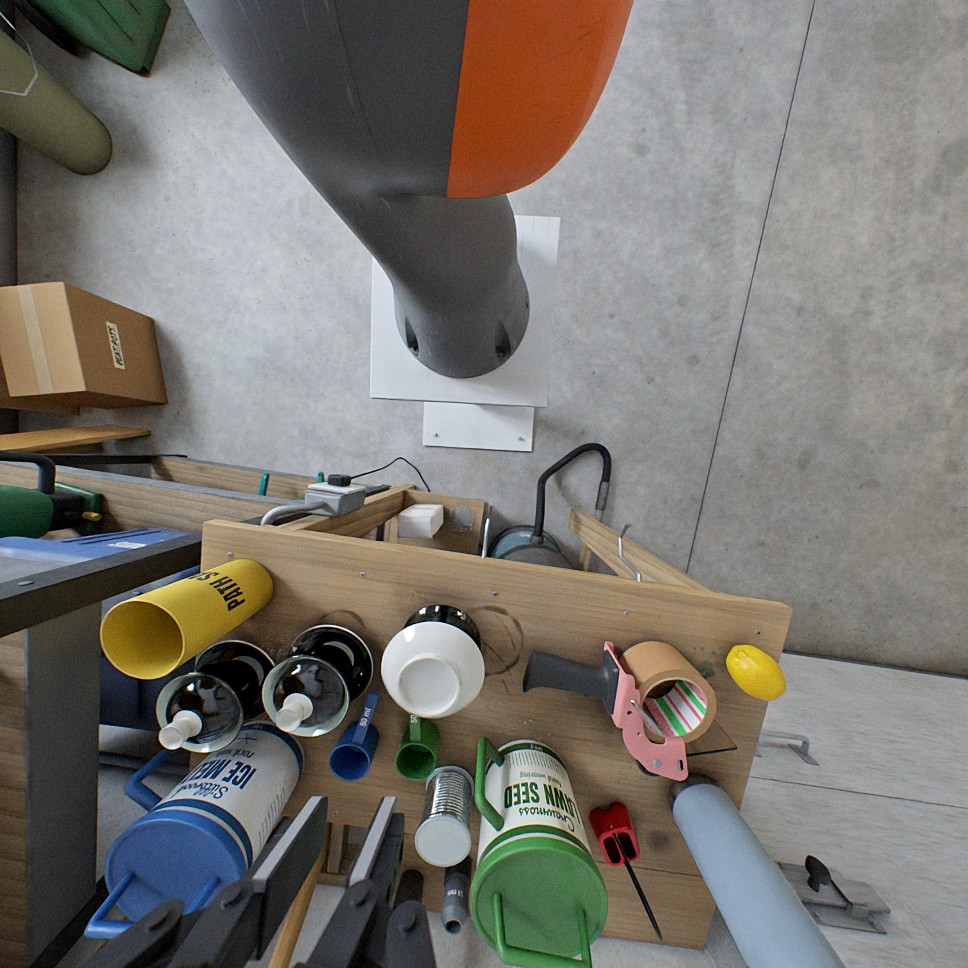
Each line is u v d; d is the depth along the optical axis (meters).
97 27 0.961
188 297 1.174
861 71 1.071
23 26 1.088
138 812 0.505
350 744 0.366
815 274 1.139
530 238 0.499
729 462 1.213
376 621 0.388
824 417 1.191
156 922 0.087
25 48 1.095
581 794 0.409
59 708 0.306
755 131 1.094
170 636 0.318
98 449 1.224
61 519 0.665
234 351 1.193
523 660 0.391
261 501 0.710
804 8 1.054
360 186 0.206
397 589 0.384
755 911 0.281
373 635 0.390
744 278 1.143
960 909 0.498
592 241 1.137
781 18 1.057
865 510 1.225
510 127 0.158
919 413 1.185
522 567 0.384
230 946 0.089
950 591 1.255
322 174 0.202
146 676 0.275
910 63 1.066
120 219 1.149
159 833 0.286
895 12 1.052
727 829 0.337
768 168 1.105
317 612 0.388
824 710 0.933
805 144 1.096
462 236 0.291
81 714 0.325
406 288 0.325
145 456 1.120
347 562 0.381
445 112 0.148
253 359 1.195
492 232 0.306
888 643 1.280
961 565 1.243
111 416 1.224
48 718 0.299
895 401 1.181
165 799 0.310
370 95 0.143
